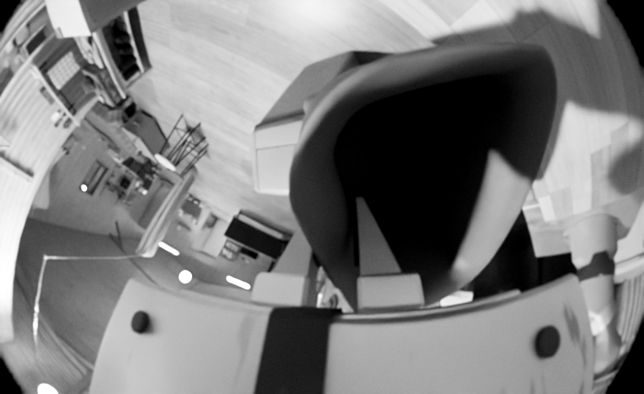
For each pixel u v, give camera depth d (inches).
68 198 99.14
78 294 69.00
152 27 36.89
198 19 34.46
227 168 121.44
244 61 45.06
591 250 5.55
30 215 52.32
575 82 2.29
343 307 126.78
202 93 62.12
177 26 36.71
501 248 38.13
